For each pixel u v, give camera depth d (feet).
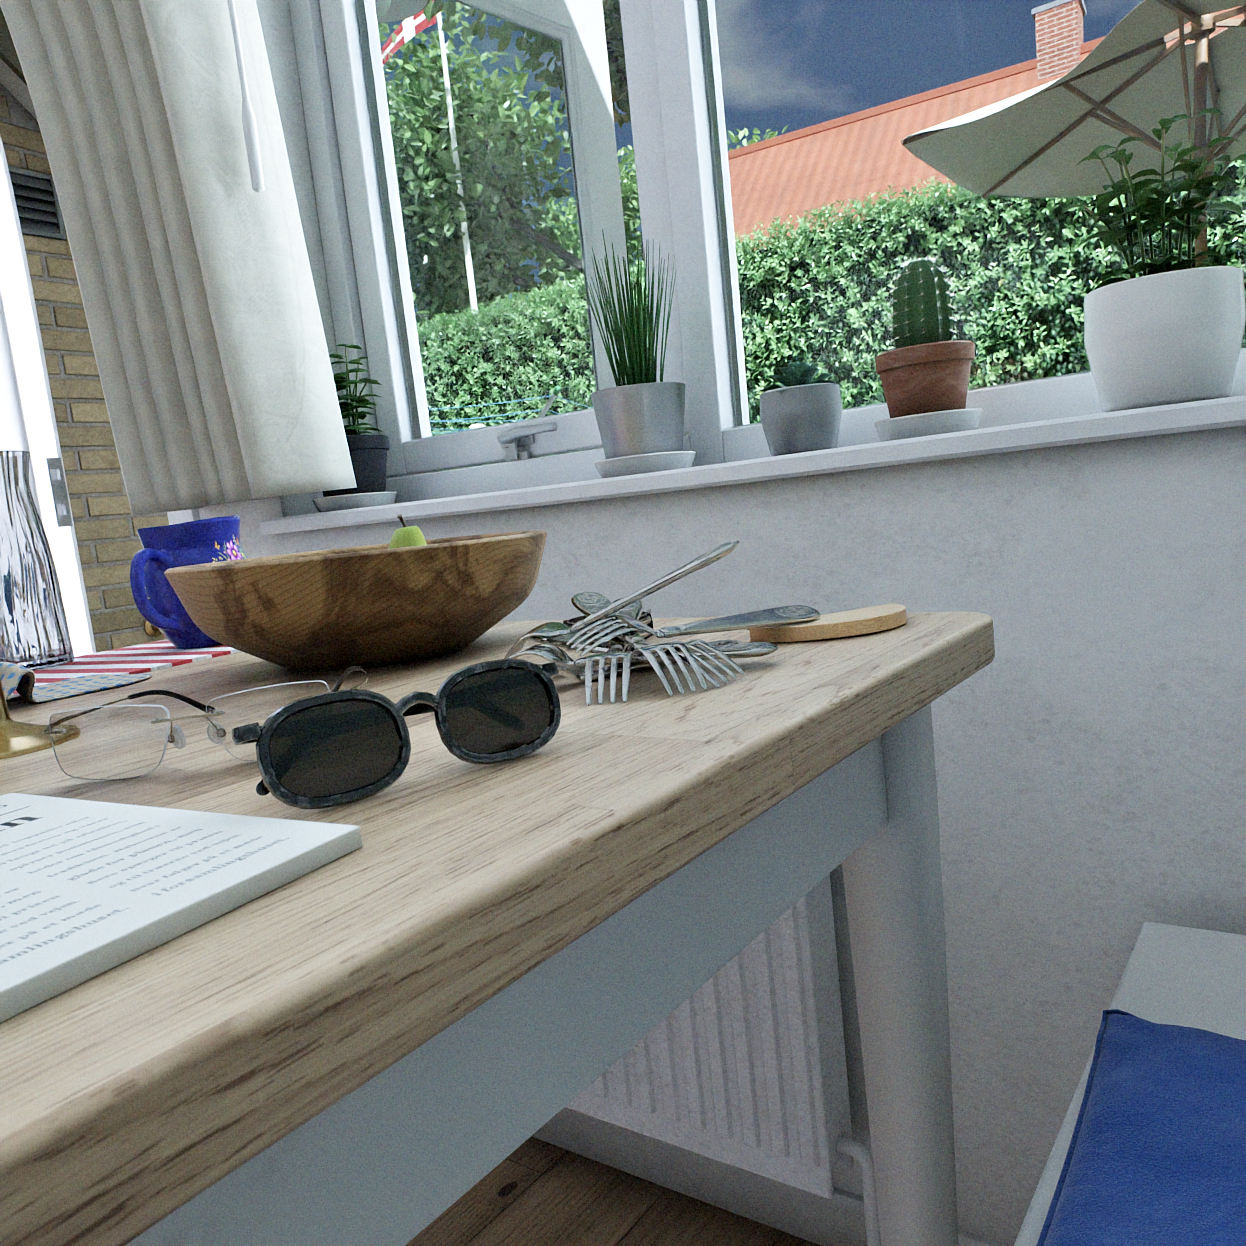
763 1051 3.292
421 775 1.309
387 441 4.675
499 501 3.861
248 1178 0.888
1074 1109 1.969
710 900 1.541
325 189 4.892
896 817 2.142
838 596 3.195
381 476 4.656
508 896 0.909
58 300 9.091
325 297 4.999
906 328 3.020
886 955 2.219
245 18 4.070
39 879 0.972
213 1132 0.671
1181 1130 1.680
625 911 1.358
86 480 9.292
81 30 4.166
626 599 1.917
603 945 1.317
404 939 0.812
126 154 4.291
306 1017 0.732
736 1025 3.338
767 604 3.348
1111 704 2.784
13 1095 0.625
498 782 1.233
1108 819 2.841
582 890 0.998
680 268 3.842
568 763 1.288
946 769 3.089
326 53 4.808
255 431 4.141
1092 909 2.909
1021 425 2.724
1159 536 2.645
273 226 4.171
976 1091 3.217
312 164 4.915
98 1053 0.665
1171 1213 1.512
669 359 3.997
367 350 4.990
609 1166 4.190
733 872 1.601
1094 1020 2.960
